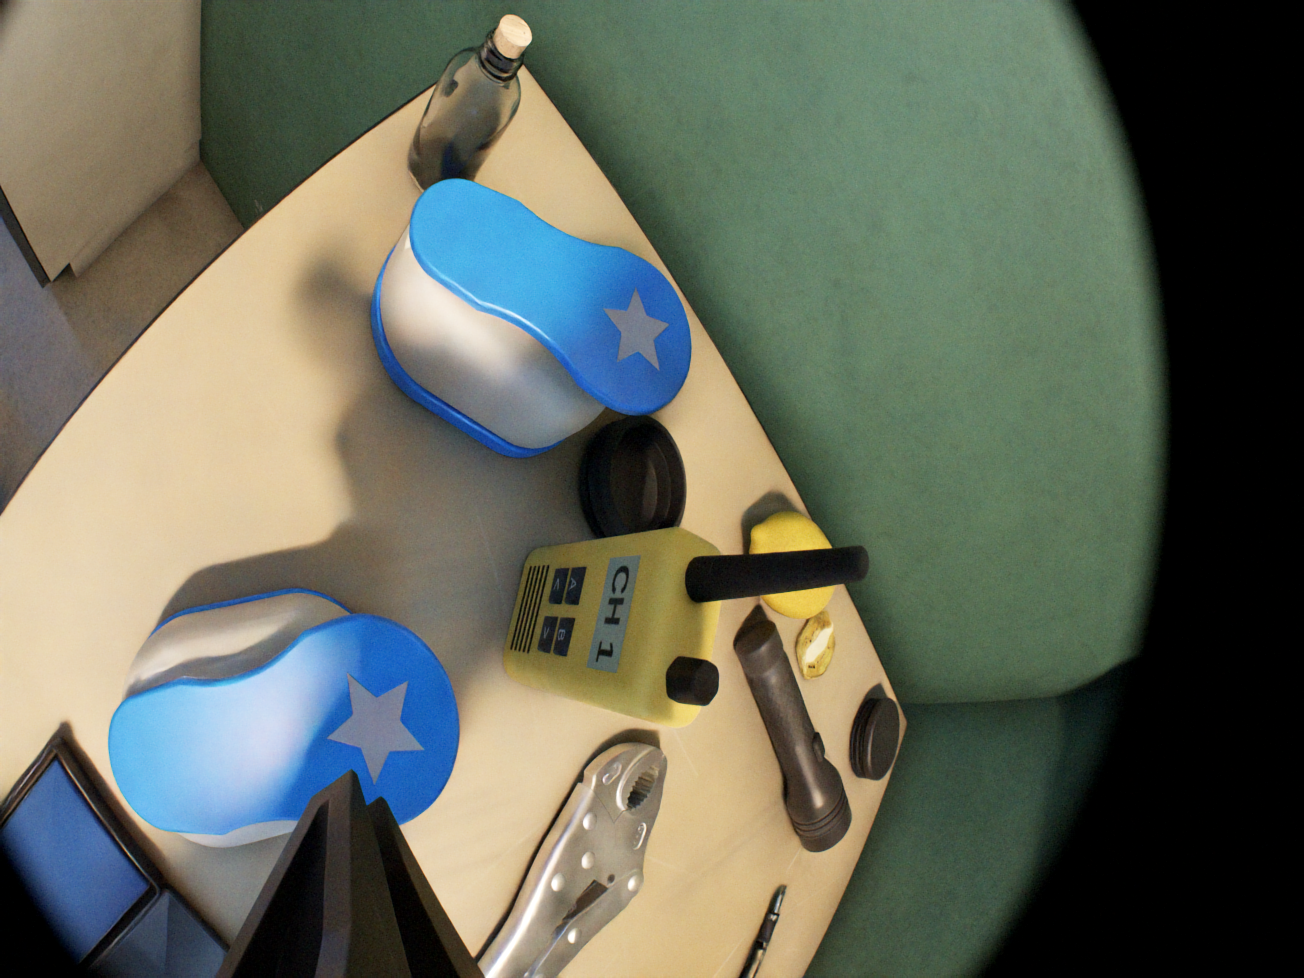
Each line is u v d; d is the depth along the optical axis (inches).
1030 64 6.30
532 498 11.88
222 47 25.03
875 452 14.13
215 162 34.65
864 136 9.92
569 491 12.31
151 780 5.54
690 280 15.58
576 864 10.15
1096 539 9.31
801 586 6.04
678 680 7.04
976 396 10.89
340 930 1.97
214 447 9.09
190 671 6.38
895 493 14.28
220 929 7.26
